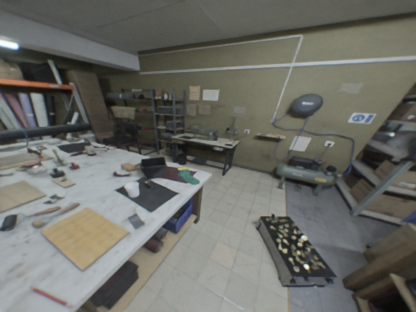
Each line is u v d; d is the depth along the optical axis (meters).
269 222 1.373
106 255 0.561
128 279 0.882
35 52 2.685
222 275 1.093
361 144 1.929
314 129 2.086
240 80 2.217
